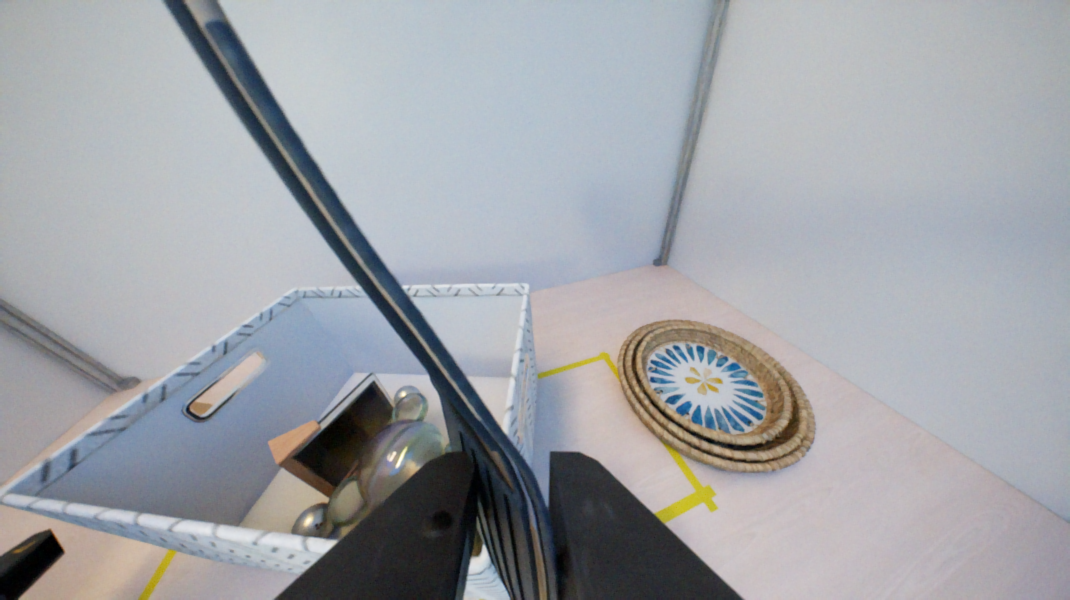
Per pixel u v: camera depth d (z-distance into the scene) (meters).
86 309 0.427
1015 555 0.238
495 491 0.067
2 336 0.388
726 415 0.366
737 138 0.501
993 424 0.287
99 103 0.317
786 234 0.458
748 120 0.474
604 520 0.058
